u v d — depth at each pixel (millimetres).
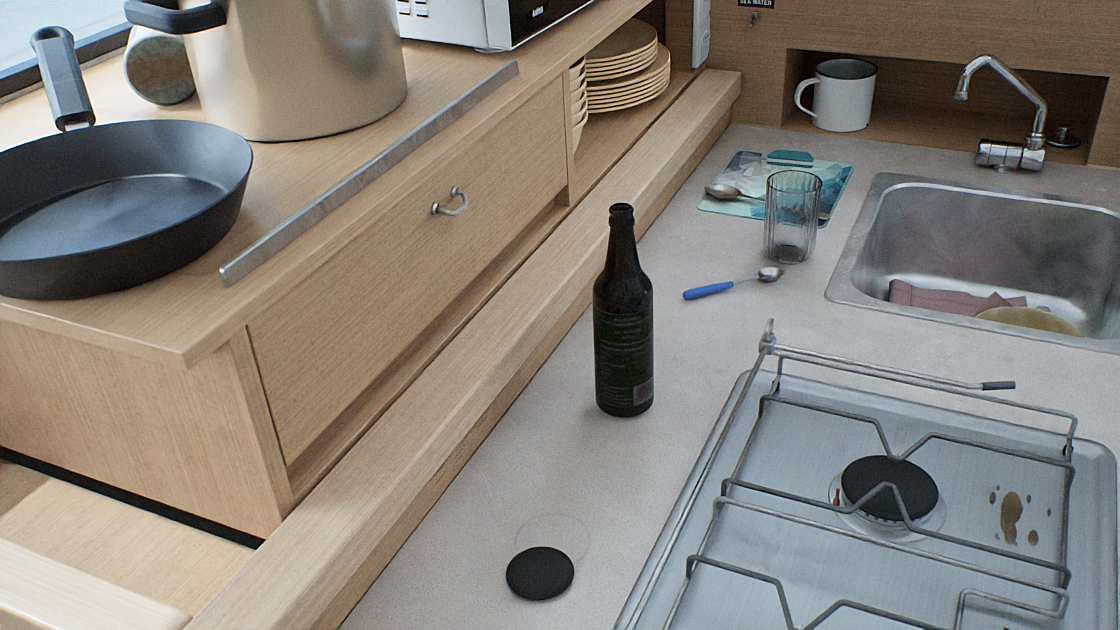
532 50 1072
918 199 1374
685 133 1320
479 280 1023
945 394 980
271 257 714
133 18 824
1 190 782
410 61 1063
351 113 894
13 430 872
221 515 793
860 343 1059
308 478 786
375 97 907
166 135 829
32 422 848
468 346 928
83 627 672
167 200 792
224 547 800
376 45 890
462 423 864
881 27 1405
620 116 1382
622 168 1239
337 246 743
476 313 990
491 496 893
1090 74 1322
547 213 1147
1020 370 1005
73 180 820
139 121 829
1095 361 1011
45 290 662
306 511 755
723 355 1054
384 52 903
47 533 824
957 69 1543
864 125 1527
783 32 1468
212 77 873
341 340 783
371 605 795
